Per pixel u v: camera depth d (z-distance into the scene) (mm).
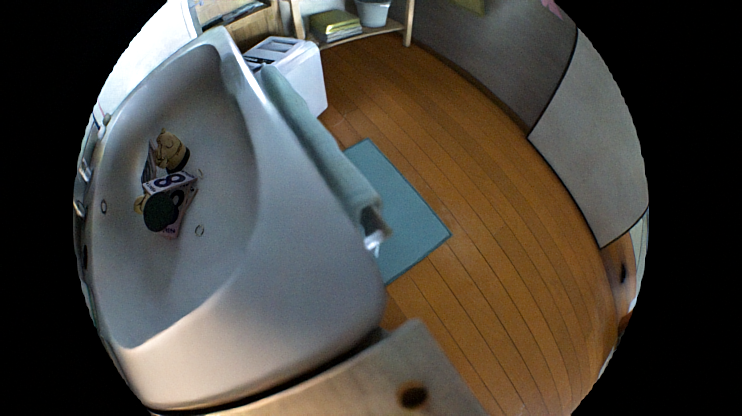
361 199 242
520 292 902
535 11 563
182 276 321
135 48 228
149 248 337
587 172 876
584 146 824
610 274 862
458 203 1072
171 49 370
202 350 145
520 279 925
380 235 237
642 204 420
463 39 1207
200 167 405
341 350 155
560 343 773
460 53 1320
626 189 584
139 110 376
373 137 1218
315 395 137
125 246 293
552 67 772
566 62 651
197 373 136
